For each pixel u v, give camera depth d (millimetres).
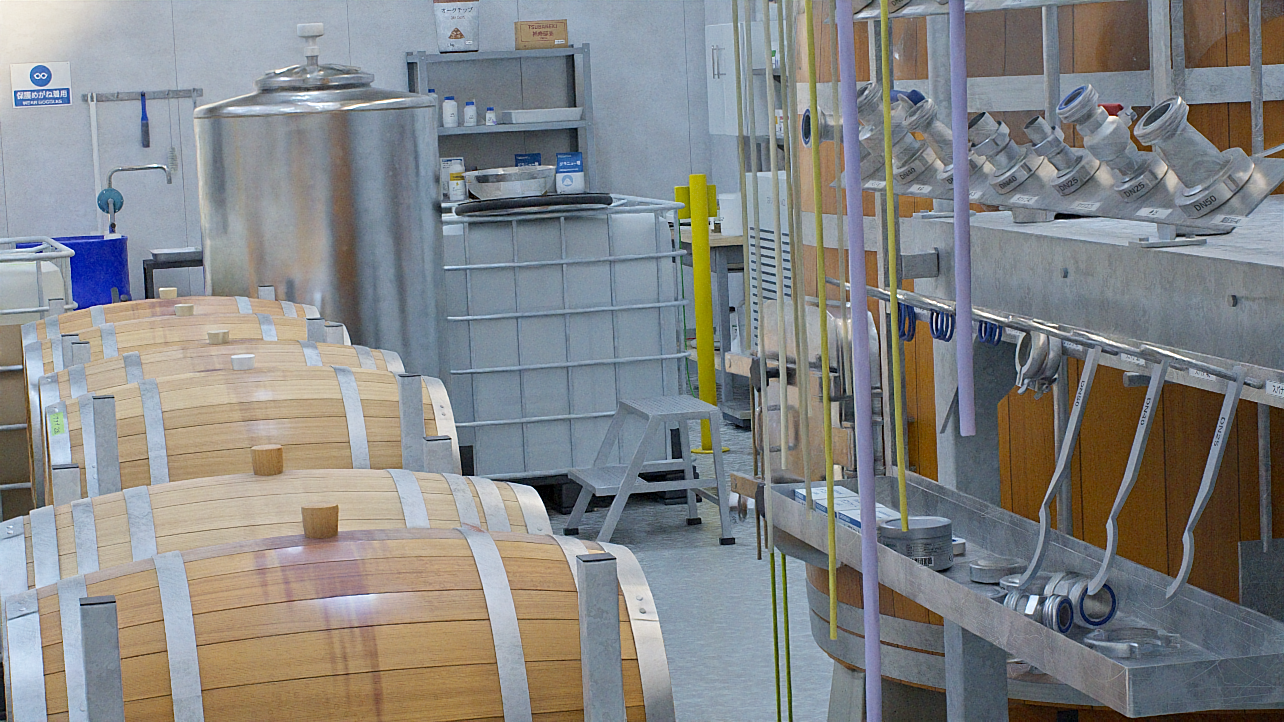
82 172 15405
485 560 4442
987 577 3967
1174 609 3558
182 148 15512
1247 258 3556
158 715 4190
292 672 4234
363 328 10271
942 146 4043
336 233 10213
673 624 8988
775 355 5725
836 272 5605
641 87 16046
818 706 7767
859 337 3675
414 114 10375
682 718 7703
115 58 15391
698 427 13742
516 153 15921
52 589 4418
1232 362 3351
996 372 4812
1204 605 3478
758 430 5730
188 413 6948
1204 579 5146
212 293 10450
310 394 7040
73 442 6900
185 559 4434
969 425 3717
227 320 8847
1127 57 5111
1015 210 4464
